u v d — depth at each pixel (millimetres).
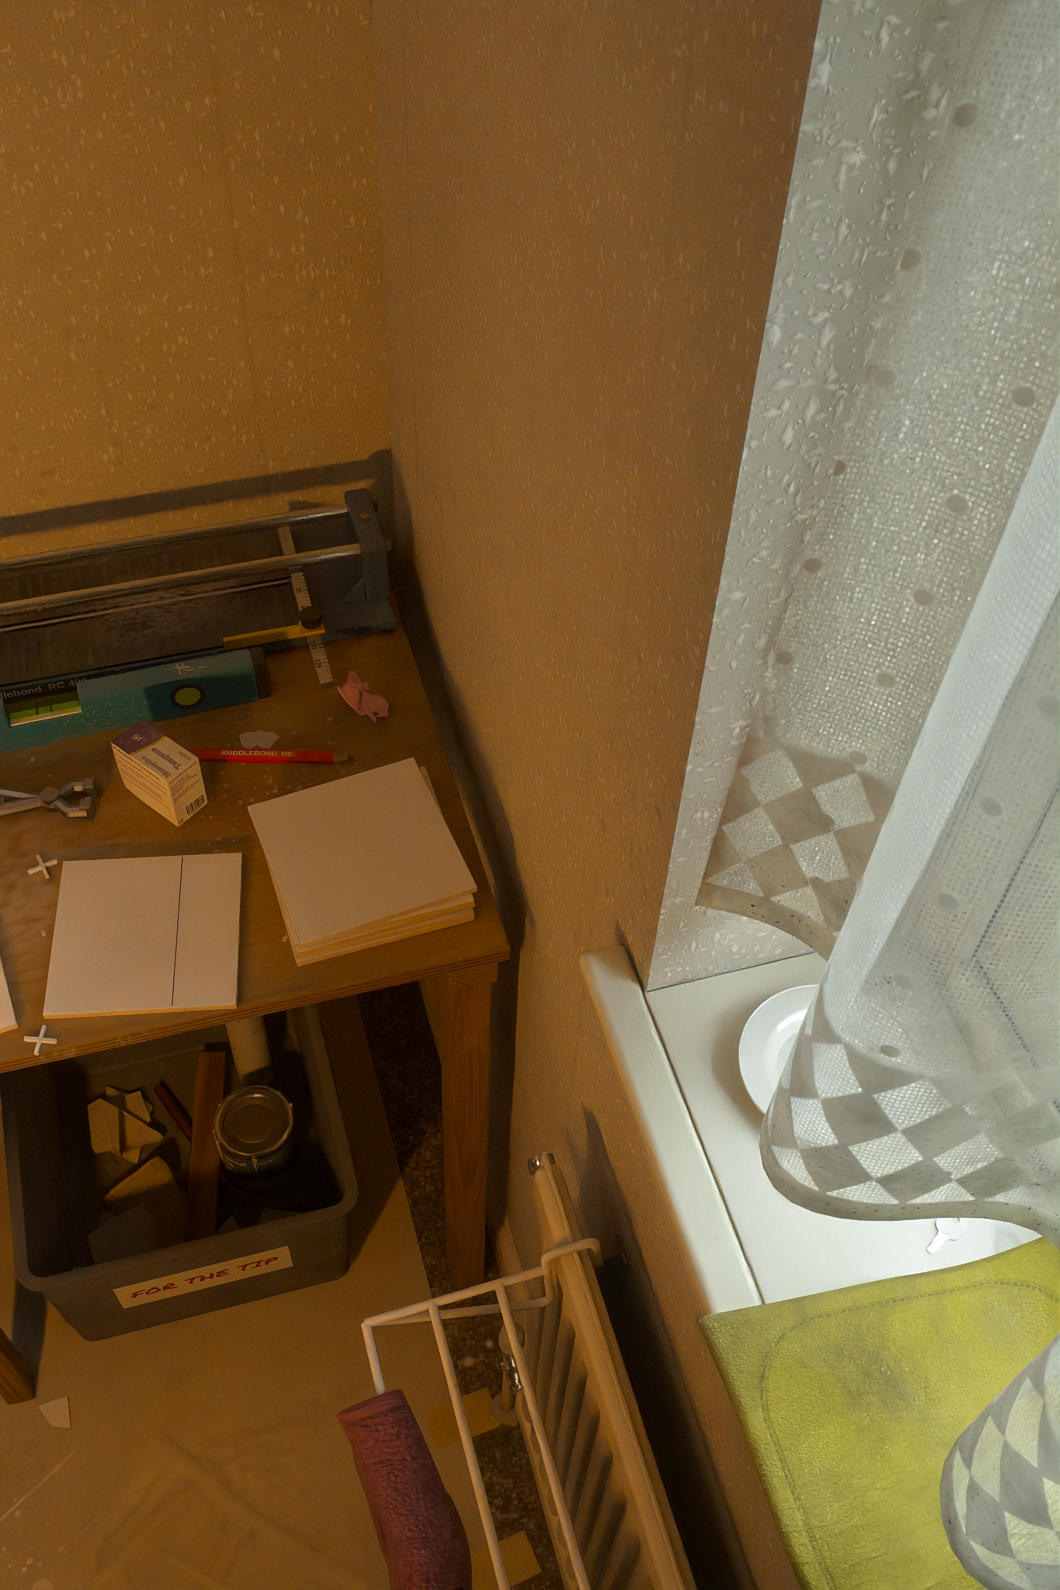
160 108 1167
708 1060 896
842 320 565
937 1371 777
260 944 1201
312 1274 1795
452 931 1215
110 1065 2005
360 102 1209
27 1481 1676
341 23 1156
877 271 552
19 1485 1673
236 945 1192
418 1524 966
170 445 1412
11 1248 1849
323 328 1361
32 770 1309
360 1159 1941
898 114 503
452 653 1376
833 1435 755
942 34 484
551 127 764
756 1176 849
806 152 505
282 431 1436
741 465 608
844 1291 803
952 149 520
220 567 1363
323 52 1169
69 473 1404
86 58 1122
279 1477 1689
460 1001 1304
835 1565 712
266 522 1408
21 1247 1607
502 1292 1070
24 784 1298
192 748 1323
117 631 1387
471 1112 1475
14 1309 1800
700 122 577
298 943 1172
